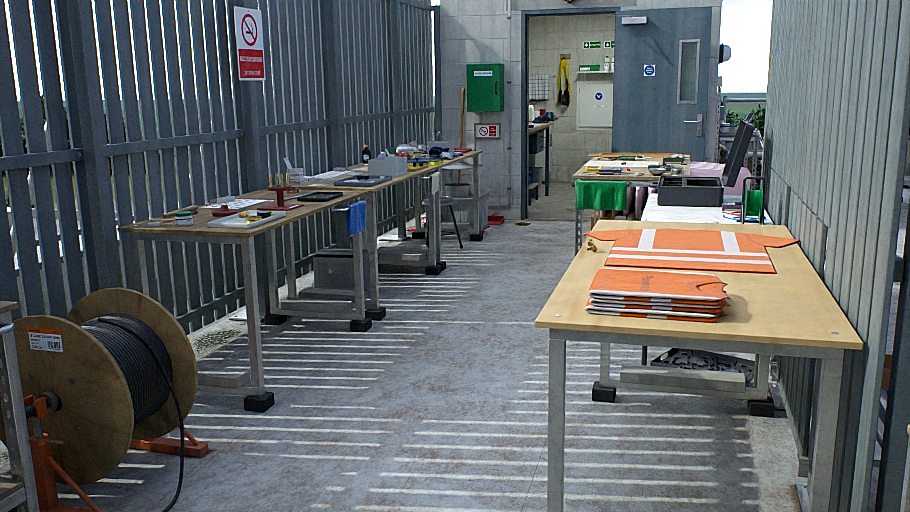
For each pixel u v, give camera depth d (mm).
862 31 2047
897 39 1714
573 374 3864
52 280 3298
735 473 2871
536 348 4247
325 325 4709
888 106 1748
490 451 3075
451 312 4934
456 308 5019
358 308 4574
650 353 4141
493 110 7822
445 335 4489
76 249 3422
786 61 3593
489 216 8086
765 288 2293
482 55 7916
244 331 4619
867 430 1798
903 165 1656
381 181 4826
